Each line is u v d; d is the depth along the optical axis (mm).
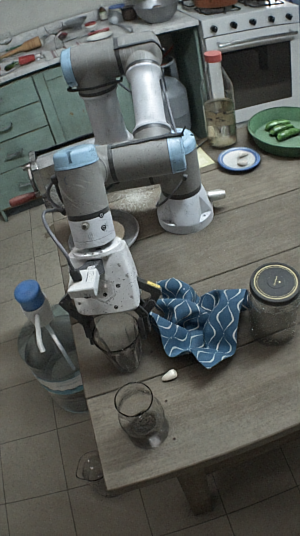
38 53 1939
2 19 2181
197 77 2246
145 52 653
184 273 853
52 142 2235
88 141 1063
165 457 610
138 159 623
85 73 685
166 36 2506
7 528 1295
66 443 1493
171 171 637
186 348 726
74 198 571
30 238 2359
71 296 540
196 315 736
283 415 611
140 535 1211
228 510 1209
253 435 602
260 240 869
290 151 1023
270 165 1037
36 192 1089
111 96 735
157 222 976
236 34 1976
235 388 662
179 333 720
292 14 1941
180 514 1235
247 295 714
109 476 606
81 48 671
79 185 562
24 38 2287
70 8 2242
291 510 1156
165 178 847
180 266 868
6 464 1473
